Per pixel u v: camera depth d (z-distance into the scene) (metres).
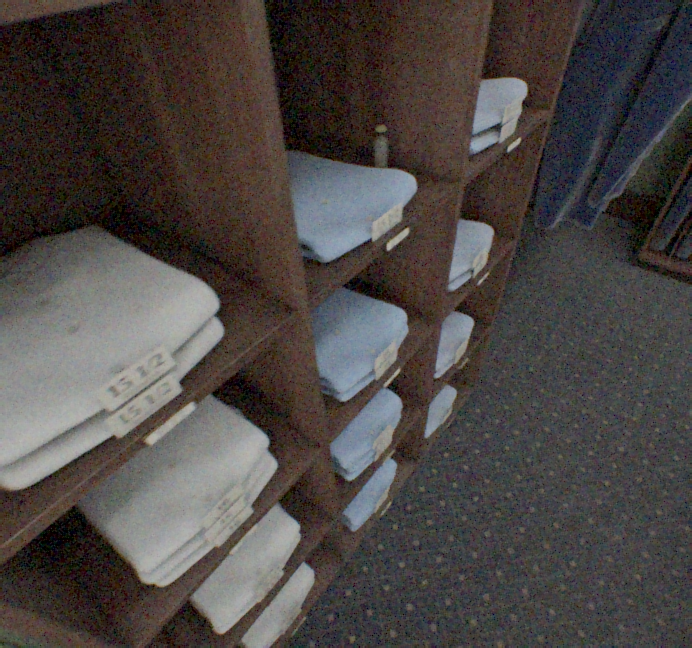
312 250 0.596
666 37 0.918
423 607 1.257
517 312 2.082
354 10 0.677
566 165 1.133
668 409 1.678
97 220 0.683
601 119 1.038
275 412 0.826
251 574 0.894
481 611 1.244
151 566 0.563
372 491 1.350
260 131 0.380
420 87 0.683
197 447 0.684
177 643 0.861
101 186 0.666
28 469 0.371
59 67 0.552
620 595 1.257
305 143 0.874
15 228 0.602
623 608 1.235
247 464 0.654
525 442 1.606
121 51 0.443
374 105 0.755
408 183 0.679
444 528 1.407
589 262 2.324
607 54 0.958
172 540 0.581
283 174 0.412
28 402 0.372
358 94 0.762
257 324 0.517
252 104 0.366
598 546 1.350
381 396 1.126
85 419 0.407
